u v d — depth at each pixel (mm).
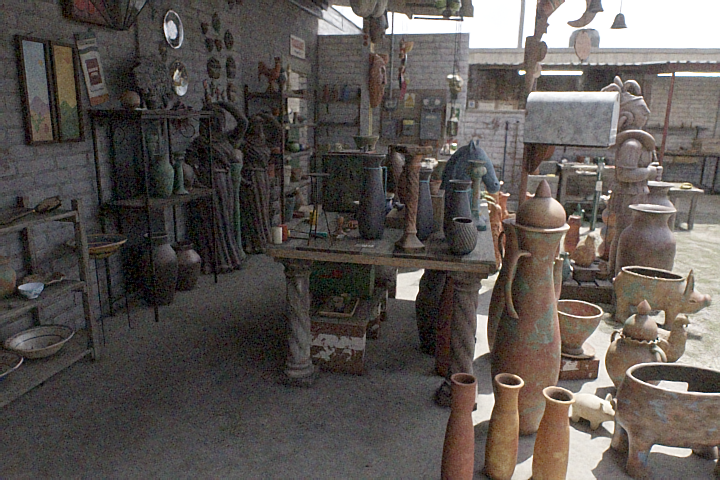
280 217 6383
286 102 7232
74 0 3323
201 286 4577
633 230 4222
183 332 3616
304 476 2197
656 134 11286
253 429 2520
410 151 2474
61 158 3342
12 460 2250
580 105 4071
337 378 3024
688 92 10960
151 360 3199
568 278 4441
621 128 4623
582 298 4324
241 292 4443
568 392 2102
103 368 3086
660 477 2212
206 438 2442
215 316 3911
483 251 2666
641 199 4591
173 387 2890
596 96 4037
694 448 2152
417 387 2938
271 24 6577
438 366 3060
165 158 3900
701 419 2090
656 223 4130
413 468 2259
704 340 3604
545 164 7825
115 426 2518
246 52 5926
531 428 2478
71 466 2224
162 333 3593
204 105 5061
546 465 2095
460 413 1966
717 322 3932
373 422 2596
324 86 8660
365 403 2766
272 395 2829
